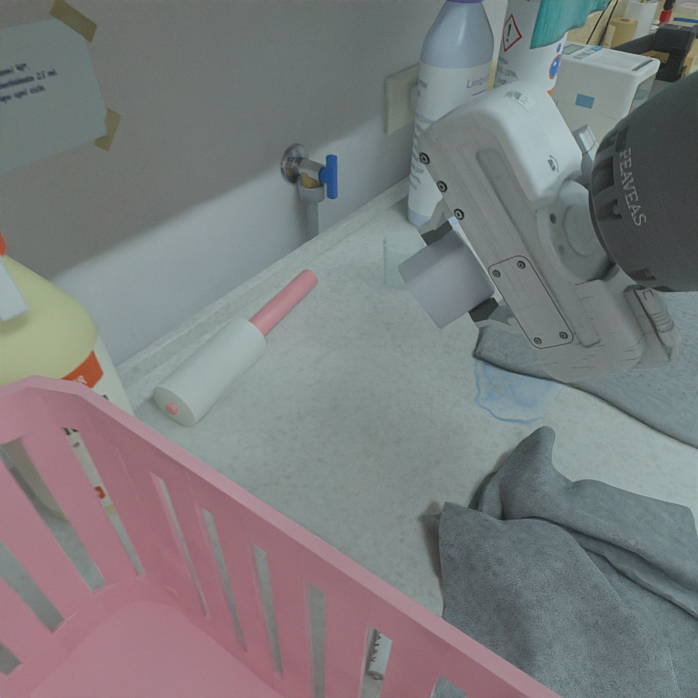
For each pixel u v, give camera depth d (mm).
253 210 617
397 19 683
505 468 411
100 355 334
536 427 463
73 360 309
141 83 444
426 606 353
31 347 291
